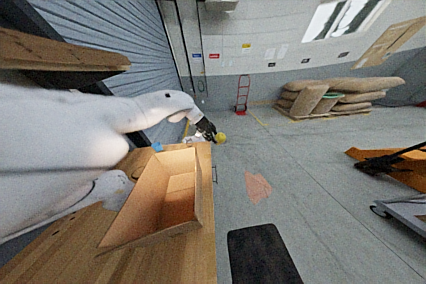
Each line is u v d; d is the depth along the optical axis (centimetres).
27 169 11.8
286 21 248.1
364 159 172.6
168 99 27.1
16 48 24.2
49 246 47.7
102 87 68.8
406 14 288.2
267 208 122.9
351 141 218.2
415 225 107.5
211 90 319.2
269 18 240.2
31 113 13.4
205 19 226.9
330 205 127.9
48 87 54.1
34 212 14.7
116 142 16.3
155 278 38.1
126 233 33.1
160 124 137.0
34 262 45.4
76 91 64.3
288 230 109.3
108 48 82.6
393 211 113.9
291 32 260.8
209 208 51.4
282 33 258.7
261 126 275.0
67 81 54.1
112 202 38.1
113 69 44.9
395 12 281.3
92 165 15.0
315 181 149.8
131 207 35.0
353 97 271.7
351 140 220.6
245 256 95.8
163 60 173.6
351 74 353.6
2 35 23.5
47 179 12.9
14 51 24.0
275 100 370.8
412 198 105.6
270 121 296.5
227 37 247.1
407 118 280.2
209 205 52.4
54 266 43.7
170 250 41.9
